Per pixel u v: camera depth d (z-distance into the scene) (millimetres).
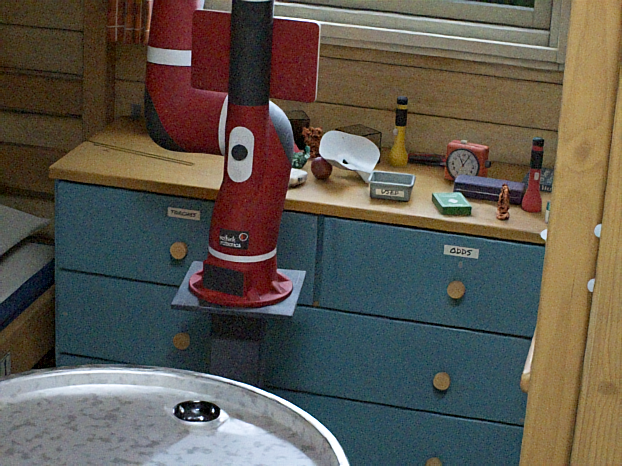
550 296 1628
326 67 3754
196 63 3027
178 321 3543
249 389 2242
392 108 3746
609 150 1564
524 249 3280
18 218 3897
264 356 3232
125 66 3883
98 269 3551
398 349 3429
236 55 2944
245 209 3023
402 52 3695
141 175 3473
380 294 3396
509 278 3310
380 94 3742
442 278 3348
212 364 3153
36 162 3968
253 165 3003
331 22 3679
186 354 3566
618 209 1506
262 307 3049
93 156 3587
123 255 3523
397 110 3598
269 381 3535
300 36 2952
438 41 3619
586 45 1531
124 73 3890
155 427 2170
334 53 3738
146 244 3499
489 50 3596
